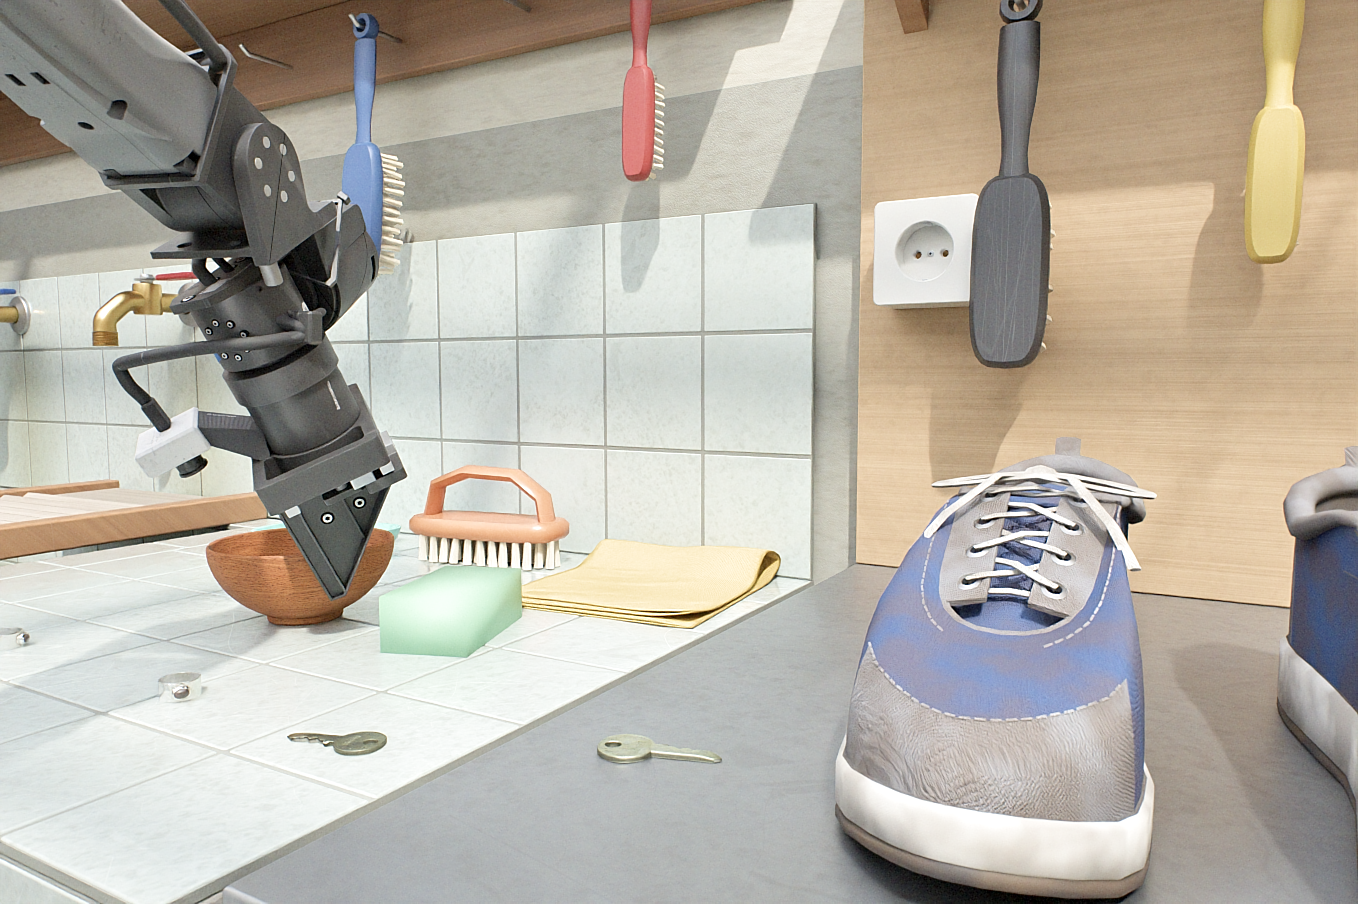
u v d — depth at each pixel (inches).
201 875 12.53
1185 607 23.45
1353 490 16.37
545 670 21.12
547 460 34.99
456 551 32.59
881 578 26.81
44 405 52.32
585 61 33.29
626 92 29.60
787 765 14.09
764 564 30.56
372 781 15.40
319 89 38.86
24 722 18.04
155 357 19.92
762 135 30.15
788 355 29.85
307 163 40.81
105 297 48.55
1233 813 12.53
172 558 33.96
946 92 26.44
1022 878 9.71
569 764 14.14
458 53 35.03
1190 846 11.66
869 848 10.76
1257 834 11.96
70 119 16.26
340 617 25.77
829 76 28.90
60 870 12.74
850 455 29.49
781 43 29.59
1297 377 22.83
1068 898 10.52
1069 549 13.74
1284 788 13.28
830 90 28.92
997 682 10.98
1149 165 24.07
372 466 21.39
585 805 12.80
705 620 25.34
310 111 40.47
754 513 30.87
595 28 31.98
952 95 26.36
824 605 23.73
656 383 32.37
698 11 30.37
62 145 48.63
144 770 15.85
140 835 13.62
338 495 21.64
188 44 42.68
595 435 33.81
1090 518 14.33
